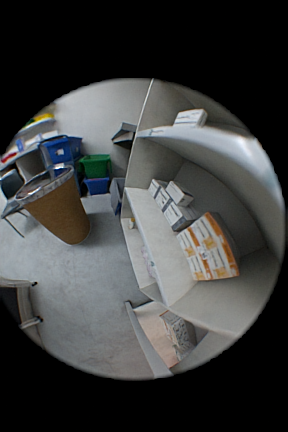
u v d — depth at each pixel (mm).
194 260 262
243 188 60
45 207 229
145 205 434
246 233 132
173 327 202
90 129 480
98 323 328
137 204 421
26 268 291
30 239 458
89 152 824
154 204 462
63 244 620
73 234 533
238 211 162
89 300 436
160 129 99
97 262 647
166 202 394
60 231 412
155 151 303
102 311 410
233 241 170
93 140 665
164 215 430
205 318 62
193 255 268
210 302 98
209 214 190
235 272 96
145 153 309
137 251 667
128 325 373
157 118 130
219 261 157
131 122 536
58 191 251
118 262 701
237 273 88
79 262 592
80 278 519
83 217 587
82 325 267
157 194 456
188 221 315
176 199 326
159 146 275
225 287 103
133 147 268
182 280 249
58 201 280
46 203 222
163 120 137
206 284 189
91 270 591
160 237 339
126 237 714
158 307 387
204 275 207
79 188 850
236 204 165
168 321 258
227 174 88
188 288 231
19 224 427
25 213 547
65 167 305
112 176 1420
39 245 492
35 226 559
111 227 886
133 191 488
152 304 397
